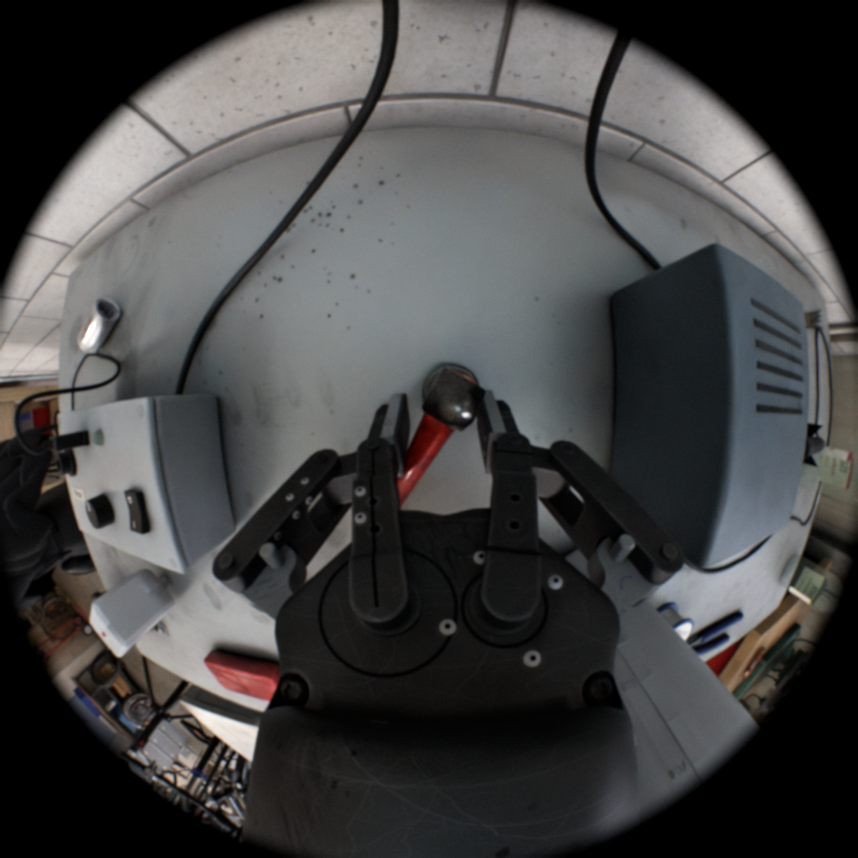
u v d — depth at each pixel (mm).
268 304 151
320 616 53
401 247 145
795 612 210
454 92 106
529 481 74
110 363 157
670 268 86
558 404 157
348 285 149
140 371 158
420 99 114
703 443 82
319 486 88
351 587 51
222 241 144
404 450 123
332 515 100
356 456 104
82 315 149
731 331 62
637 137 108
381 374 156
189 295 149
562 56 56
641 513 65
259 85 73
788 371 60
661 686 56
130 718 1077
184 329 153
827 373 134
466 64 79
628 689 64
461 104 117
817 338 126
